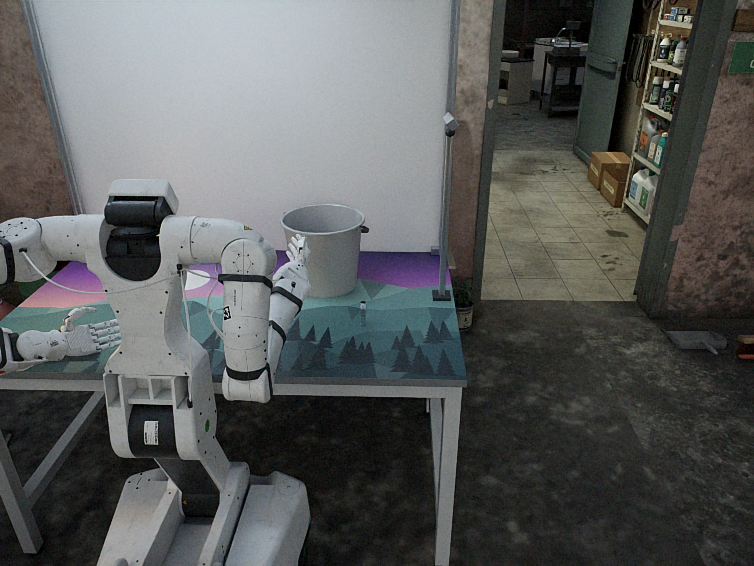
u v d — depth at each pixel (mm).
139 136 2127
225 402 2681
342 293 1970
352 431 2503
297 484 1741
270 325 1363
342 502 2162
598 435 2475
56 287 2037
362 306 1761
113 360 1278
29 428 2531
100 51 1999
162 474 1791
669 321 3303
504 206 5019
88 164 2182
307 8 1914
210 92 2047
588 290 3641
